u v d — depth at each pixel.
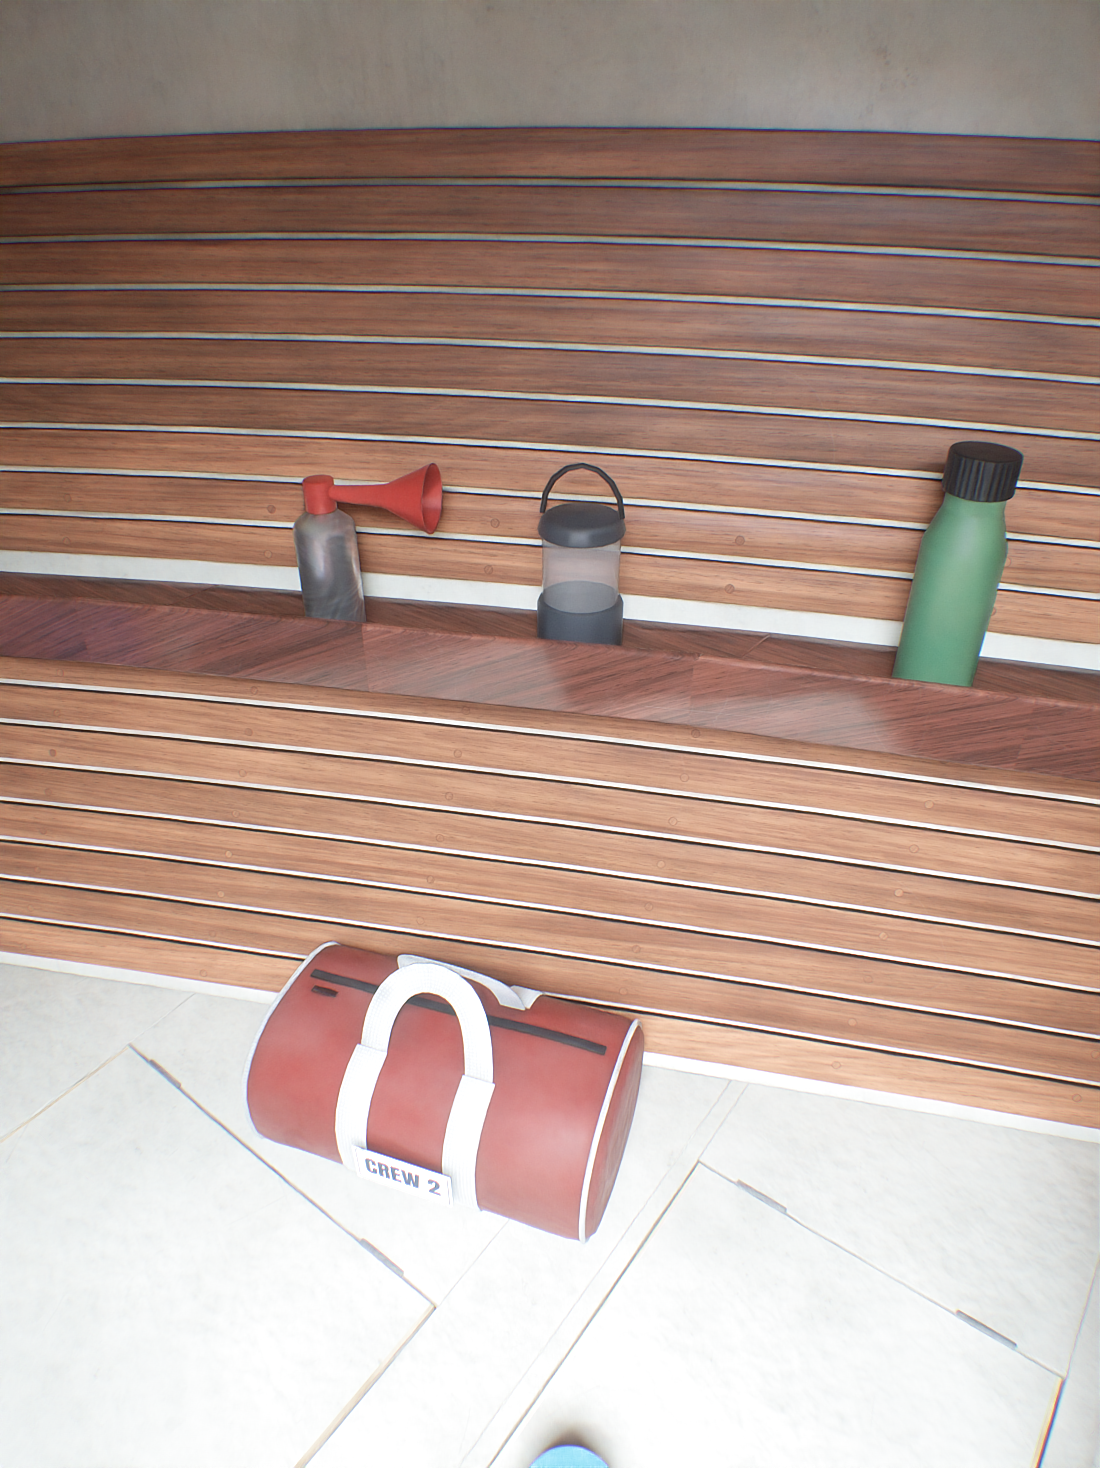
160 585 1.157
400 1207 1.028
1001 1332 0.907
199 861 1.270
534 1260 0.978
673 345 0.972
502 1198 0.938
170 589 1.147
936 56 0.816
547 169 0.928
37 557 1.210
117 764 1.251
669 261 0.940
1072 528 0.943
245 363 1.072
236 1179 1.054
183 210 1.018
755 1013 1.152
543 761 1.149
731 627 1.073
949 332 0.905
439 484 0.986
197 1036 1.221
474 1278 0.962
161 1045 1.209
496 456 1.055
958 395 0.926
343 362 1.051
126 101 0.989
